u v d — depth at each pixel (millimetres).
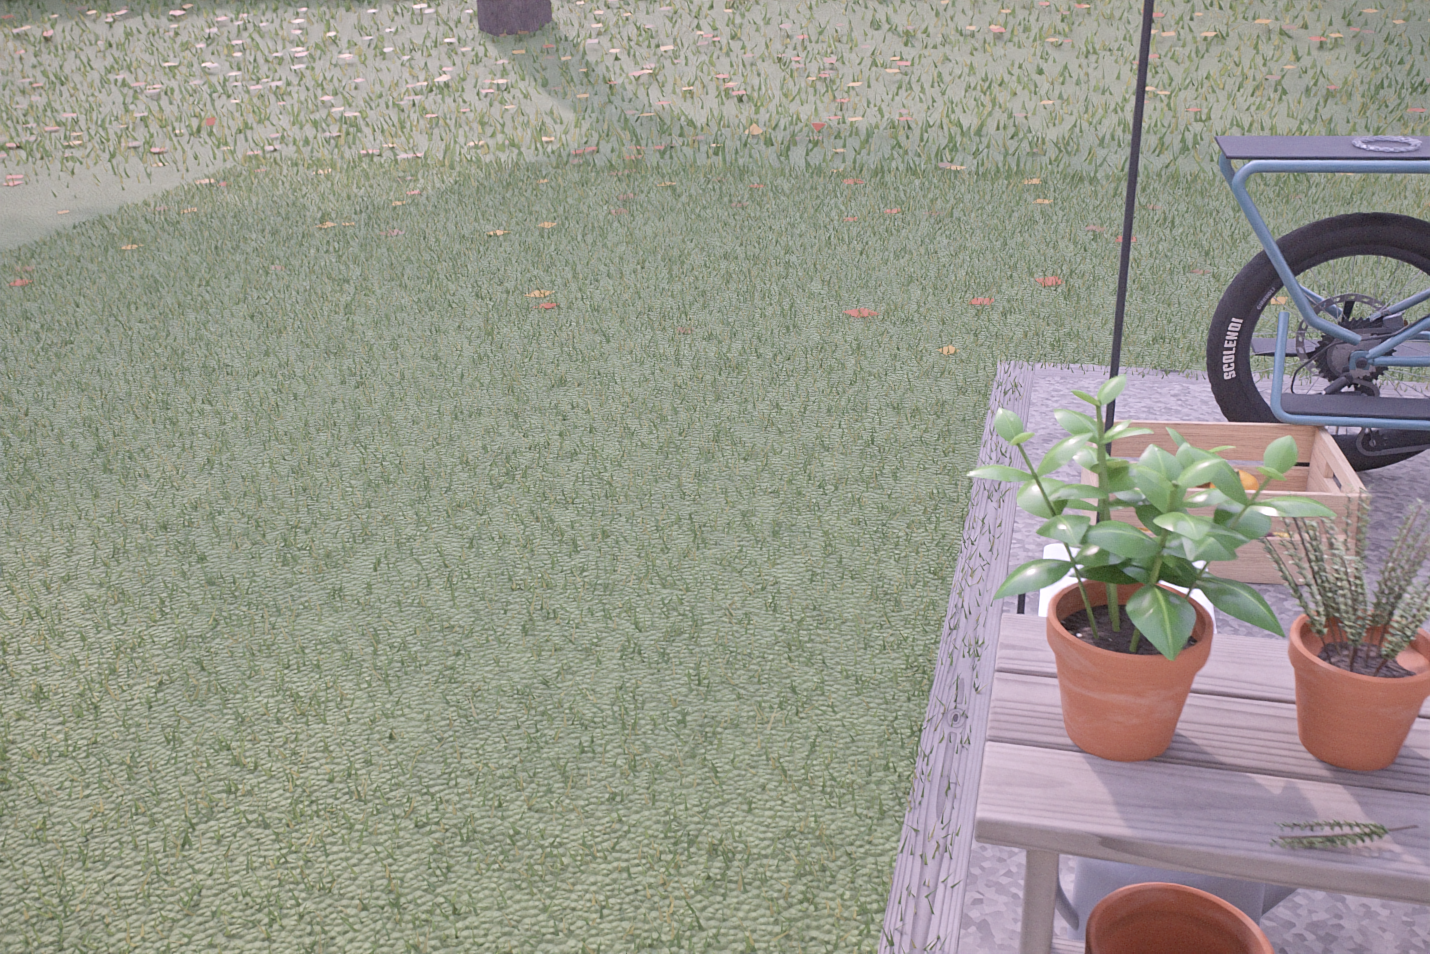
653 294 3915
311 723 2019
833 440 2903
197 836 1793
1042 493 972
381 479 2811
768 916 1617
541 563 2449
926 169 5224
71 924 1651
